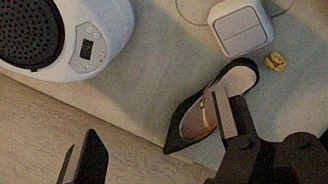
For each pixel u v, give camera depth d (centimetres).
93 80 68.6
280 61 56.4
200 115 65.9
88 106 72.2
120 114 71.2
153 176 80.1
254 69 56.1
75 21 48.4
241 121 14.7
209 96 61.9
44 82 71.8
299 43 55.4
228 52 52.7
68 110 87.0
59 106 87.0
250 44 51.4
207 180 11.5
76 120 85.2
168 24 59.0
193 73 62.6
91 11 47.5
